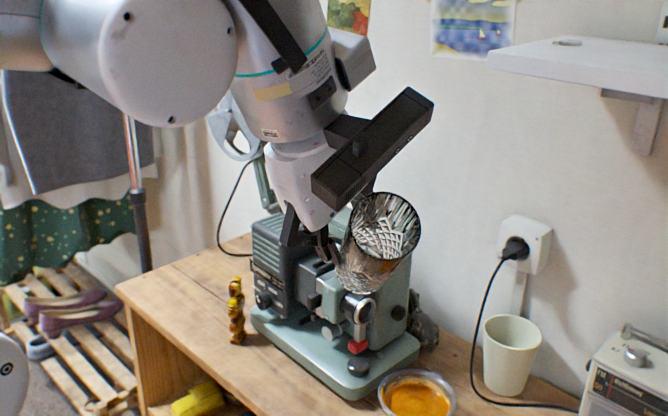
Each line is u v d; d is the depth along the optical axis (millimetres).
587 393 749
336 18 1065
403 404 858
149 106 375
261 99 460
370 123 467
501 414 874
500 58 616
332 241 609
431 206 1029
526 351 857
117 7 344
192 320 1078
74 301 1837
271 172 544
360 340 900
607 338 860
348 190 442
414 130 479
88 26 360
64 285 1940
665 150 733
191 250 1733
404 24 963
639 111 731
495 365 887
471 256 997
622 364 719
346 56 479
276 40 418
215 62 395
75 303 1791
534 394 915
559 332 915
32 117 1224
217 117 1009
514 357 862
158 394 1324
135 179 1229
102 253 2280
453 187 984
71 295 1838
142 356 1258
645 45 684
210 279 1211
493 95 883
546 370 953
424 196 1034
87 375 1540
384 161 467
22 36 418
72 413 1811
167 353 1308
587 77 558
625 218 792
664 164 739
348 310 850
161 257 1898
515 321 933
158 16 355
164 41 364
